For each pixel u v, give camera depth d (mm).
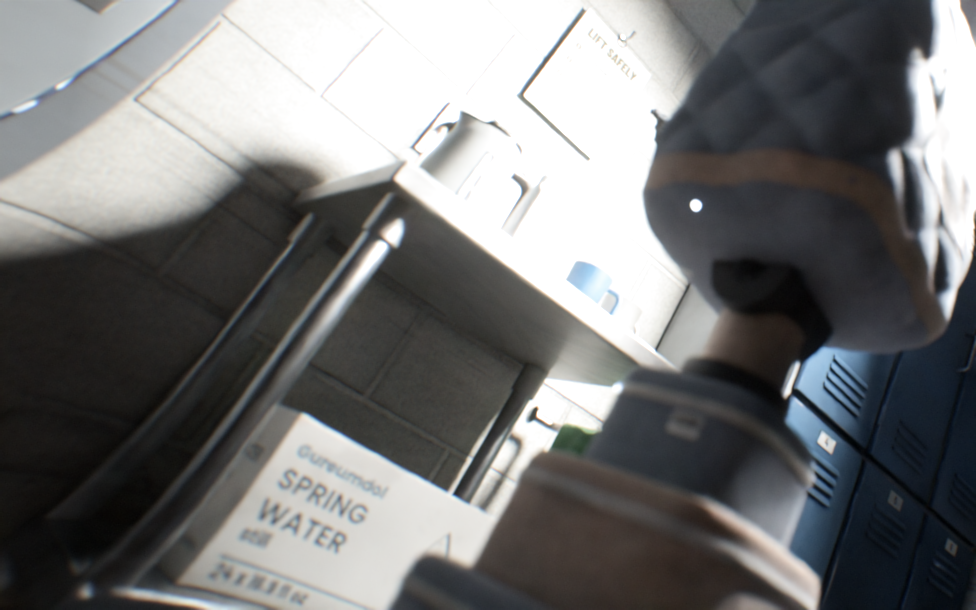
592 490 645
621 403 749
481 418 1555
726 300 808
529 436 1630
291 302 1314
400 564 1056
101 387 1116
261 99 1302
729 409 694
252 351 1261
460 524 1129
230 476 977
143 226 1163
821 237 754
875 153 737
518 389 1538
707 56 2118
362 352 1396
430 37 1541
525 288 1161
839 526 1607
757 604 623
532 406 1641
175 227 1193
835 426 1796
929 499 2018
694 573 584
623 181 1867
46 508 1085
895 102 762
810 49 809
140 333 1150
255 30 1302
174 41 1207
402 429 1437
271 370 908
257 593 920
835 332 903
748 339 794
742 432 686
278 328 1294
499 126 1322
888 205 742
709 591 584
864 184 725
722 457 673
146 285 1159
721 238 811
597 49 1822
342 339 1372
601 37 1833
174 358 1177
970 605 1988
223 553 897
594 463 671
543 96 1702
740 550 608
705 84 844
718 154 788
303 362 935
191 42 1228
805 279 819
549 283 1162
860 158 730
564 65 1750
